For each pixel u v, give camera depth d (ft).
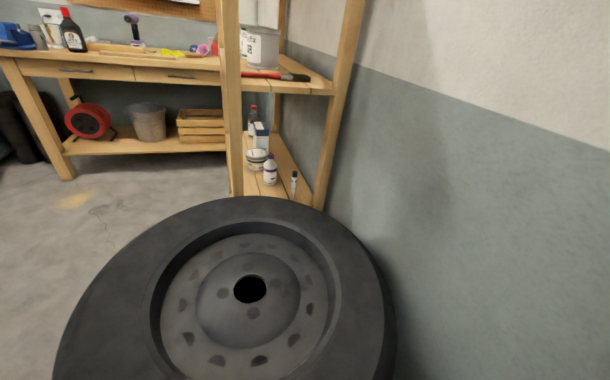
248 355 1.372
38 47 4.493
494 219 1.185
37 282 3.764
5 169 5.976
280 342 1.447
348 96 2.423
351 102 2.377
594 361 0.889
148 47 6.435
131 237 4.698
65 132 6.714
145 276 1.528
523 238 1.074
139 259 1.608
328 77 2.823
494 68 1.133
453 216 1.399
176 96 7.360
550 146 0.962
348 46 2.086
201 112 7.257
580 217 0.895
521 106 1.043
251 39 2.569
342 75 2.213
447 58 1.358
